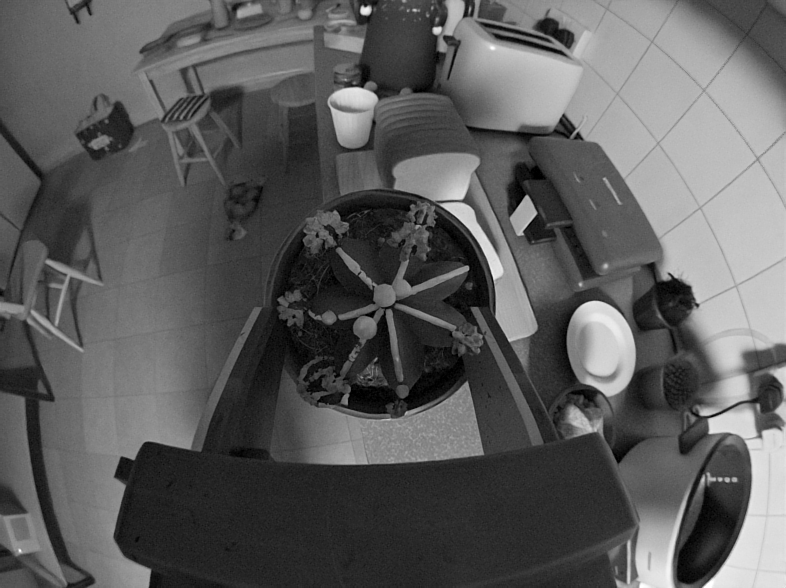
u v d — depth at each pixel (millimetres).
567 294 424
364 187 420
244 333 85
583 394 294
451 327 85
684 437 225
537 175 452
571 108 602
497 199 473
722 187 297
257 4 1025
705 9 168
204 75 1559
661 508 194
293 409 1126
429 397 124
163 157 1523
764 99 158
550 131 548
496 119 500
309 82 1249
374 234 133
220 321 1212
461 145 309
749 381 272
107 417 933
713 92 247
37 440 722
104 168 1446
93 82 1071
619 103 460
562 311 412
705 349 374
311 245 85
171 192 1428
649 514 205
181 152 1454
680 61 280
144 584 622
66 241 1201
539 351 384
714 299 352
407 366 85
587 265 397
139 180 1436
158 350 1112
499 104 466
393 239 79
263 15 1030
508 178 497
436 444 326
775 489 158
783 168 170
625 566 191
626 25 347
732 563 173
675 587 125
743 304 291
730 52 175
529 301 410
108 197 1363
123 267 1221
